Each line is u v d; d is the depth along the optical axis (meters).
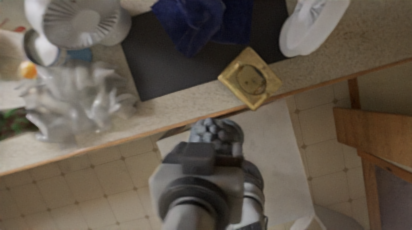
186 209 0.139
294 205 0.690
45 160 0.505
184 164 0.170
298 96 1.340
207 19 0.363
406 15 0.399
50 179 1.559
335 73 0.430
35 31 0.352
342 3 0.222
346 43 0.416
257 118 0.628
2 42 0.444
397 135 0.936
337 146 1.405
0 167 0.515
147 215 1.594
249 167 0.617
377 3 0.397
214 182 0.164
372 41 0.413
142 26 0.423
